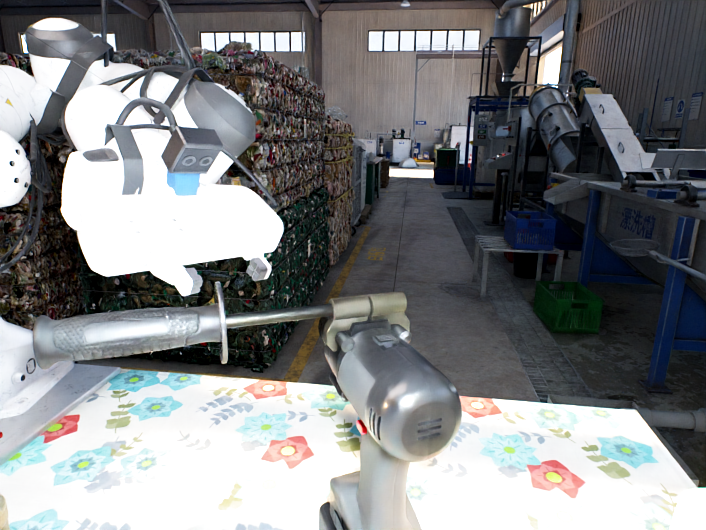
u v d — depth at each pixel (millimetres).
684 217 2250
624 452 615
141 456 593
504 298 3890
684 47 8230
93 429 645
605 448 623
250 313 360
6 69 758
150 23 26535
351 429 654
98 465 575
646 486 555
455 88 25687
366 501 390
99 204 421
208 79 654
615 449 621
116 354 323
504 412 701
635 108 9952
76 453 596
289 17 25798
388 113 26444
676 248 2304
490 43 9504
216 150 456
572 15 7951
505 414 696
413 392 303
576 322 3165
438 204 9360
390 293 399
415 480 559
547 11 17131
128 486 542
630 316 3517
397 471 365
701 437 2085
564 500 531
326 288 4053
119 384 762
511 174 7901
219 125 575
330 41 25855
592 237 3477
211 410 694
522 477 567
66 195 450
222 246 490
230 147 597
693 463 1915
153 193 505
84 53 777
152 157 477
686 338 2413
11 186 591
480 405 719
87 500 520
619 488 551
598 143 4701
